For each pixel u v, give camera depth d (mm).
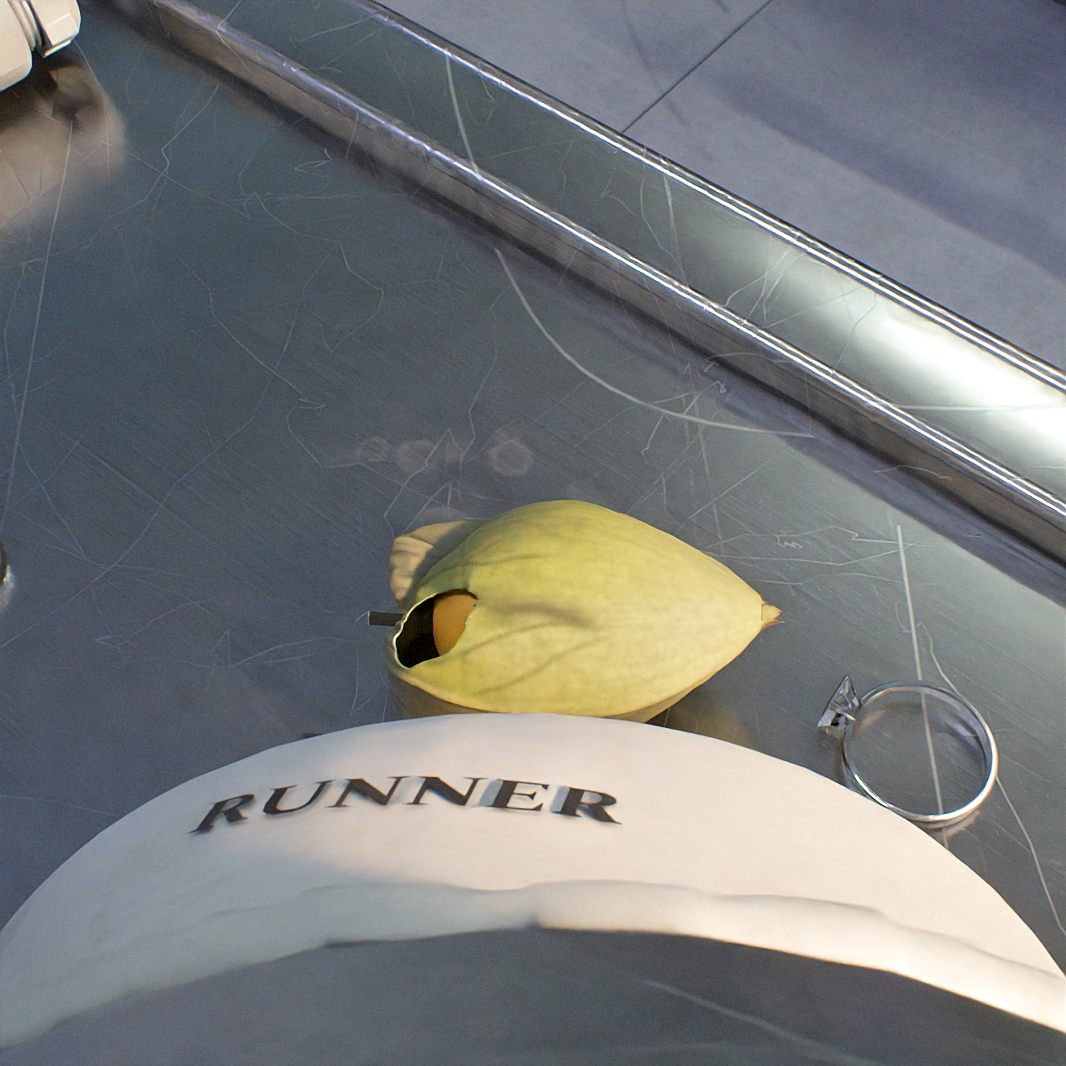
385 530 224
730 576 193
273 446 233
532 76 1460
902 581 215
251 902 82
